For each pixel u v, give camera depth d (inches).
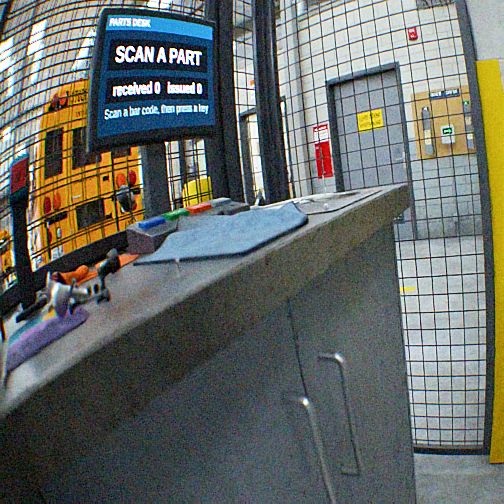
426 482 45.22
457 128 179.26
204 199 45.64
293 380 15.34
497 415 43.32
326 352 17.61
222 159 37.50
